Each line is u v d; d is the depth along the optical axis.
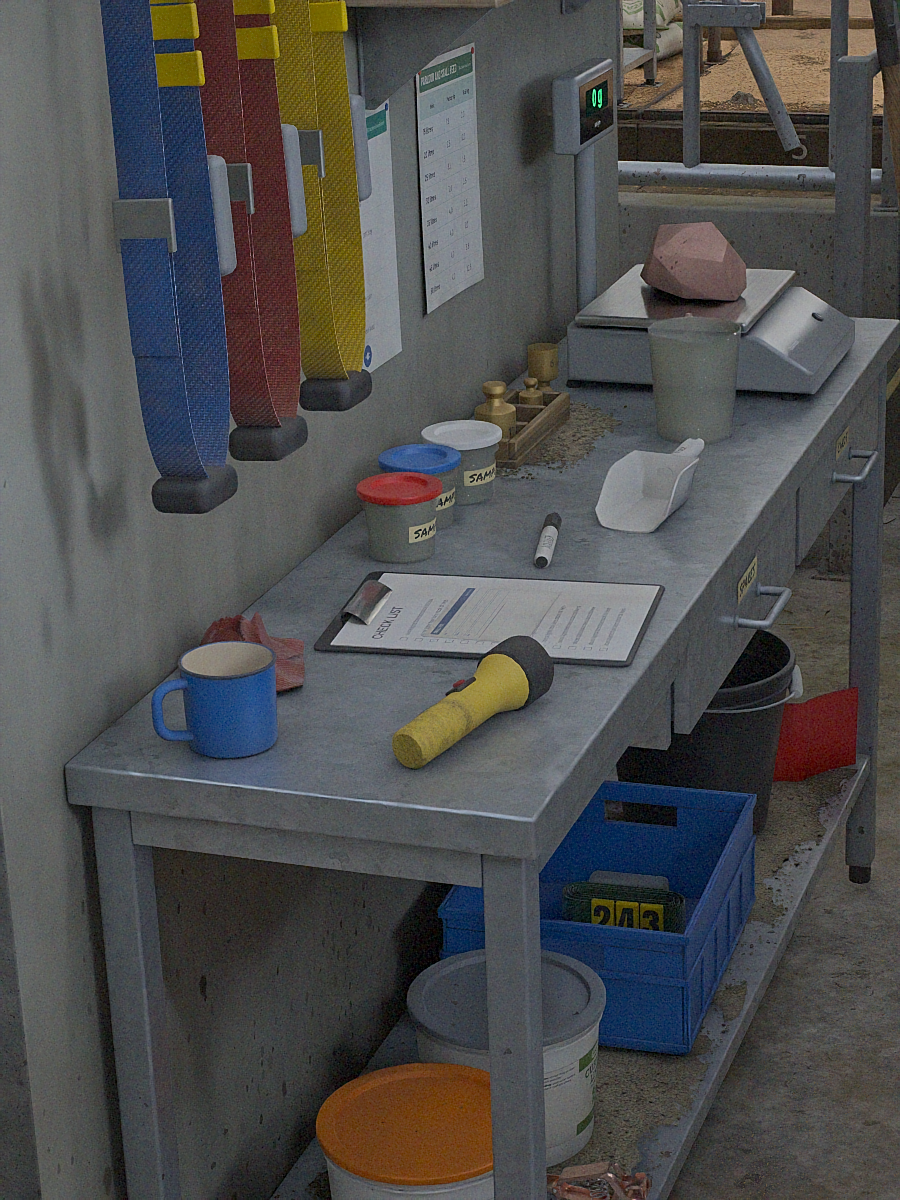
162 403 2.224
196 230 2.262
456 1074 2.742
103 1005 2.457
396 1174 2.564
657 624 2.604
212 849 2.326
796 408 3.303
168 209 2.164
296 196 2.409
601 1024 3.096
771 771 3.627
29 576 2.245
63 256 2.254
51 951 2.345
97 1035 2.450
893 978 3.700
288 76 2.457
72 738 2.348
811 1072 3.468
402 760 2.291
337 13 2.504
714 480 3.037
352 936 3.082
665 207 6.330
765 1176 3.240
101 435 2.352
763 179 6.264
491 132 3.313
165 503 2.261
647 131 9.171
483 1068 2.817
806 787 3.792
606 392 3.404
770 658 3.681
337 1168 2.611
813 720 3.795
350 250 2.582
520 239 3.464
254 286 2.342
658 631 2.586
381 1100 2.707
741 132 9.059
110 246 2.336
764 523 2.952
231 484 2.292
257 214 2.418
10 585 2.214
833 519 5.228
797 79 9.703
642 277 3.492
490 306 3.369
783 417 3.268
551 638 2.566
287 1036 2.911
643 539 2.849
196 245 2.267
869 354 3.533
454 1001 2.898
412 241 3.073
